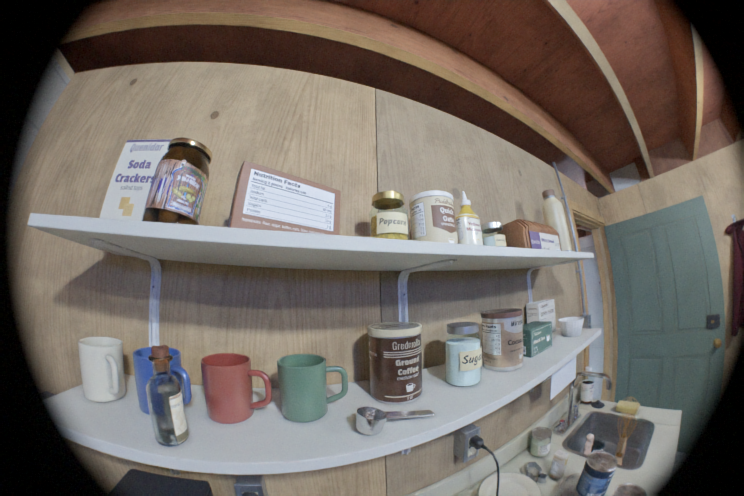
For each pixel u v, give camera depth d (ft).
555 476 1.164
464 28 1.973
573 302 2.925
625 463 1.033
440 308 1.868
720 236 1.703
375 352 1.201
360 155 1.933
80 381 0.569
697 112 1.213
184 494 0.489
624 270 3.984
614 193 4.559
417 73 2.737
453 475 1.446
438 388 1.252
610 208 4.698
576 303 2.972
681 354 2.103
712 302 1.658
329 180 1.758
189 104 1.392
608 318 4.281
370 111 2.121
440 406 1.012
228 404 0.735
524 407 2.007
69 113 0.774
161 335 1.000
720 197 1.666
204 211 1.316
